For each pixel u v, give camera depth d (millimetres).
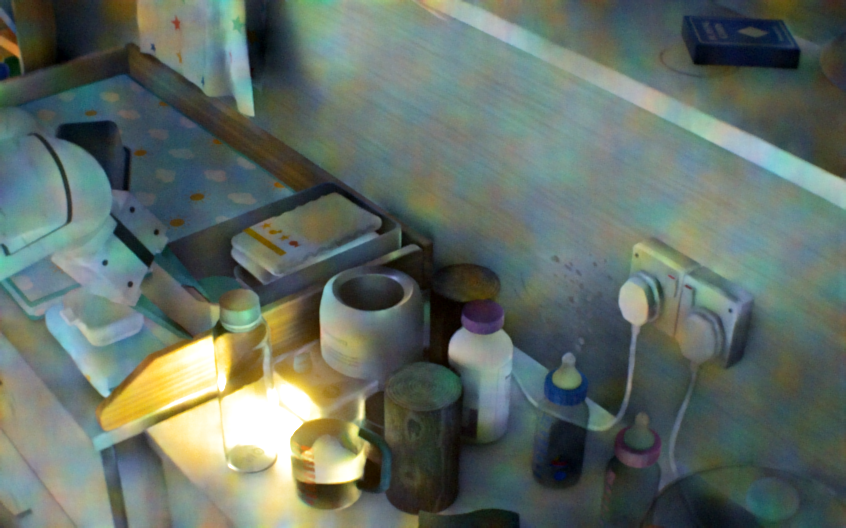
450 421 1296
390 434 1317
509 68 1462
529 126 1470
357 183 1819
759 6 1142
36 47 2278
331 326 1466
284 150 1893
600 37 1100
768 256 1241
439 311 1460
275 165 1926
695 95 1005
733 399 1351
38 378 1551
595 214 1430
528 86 1446
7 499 2050
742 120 969
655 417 1468
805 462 1294
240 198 1853
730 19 1093
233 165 1938
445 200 1658
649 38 1101
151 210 1822
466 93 1543
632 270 1367
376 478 1407
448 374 1325
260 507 1365
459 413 1307
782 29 1078
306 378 1483
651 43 1092
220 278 1642
